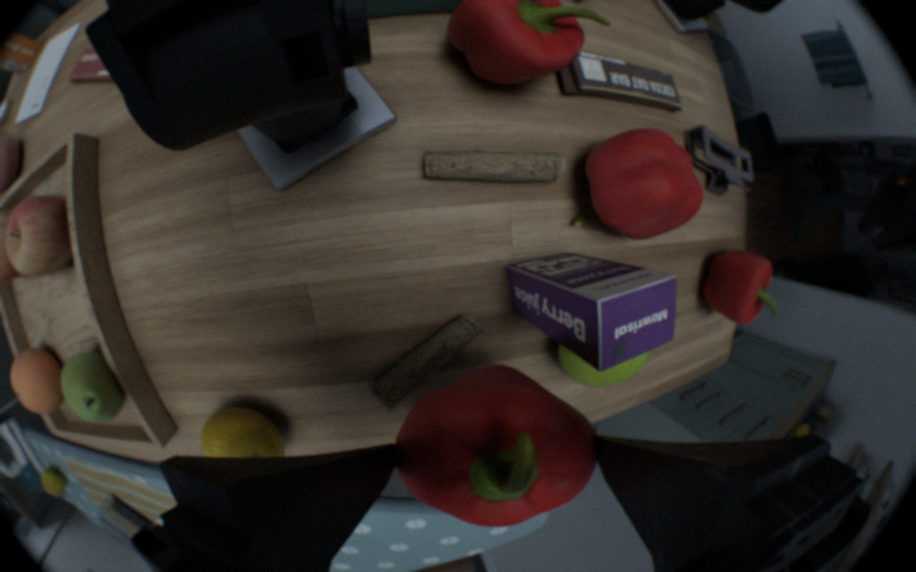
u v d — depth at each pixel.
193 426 0.198
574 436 0.095
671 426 0.948
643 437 1.112
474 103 0.191
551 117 0.202
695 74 0.217
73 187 0.110
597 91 0.190
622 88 0.189
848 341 0.679
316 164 0.173
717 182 0.234
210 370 0.193
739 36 0.856
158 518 0.239
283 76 0.060
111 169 0.141
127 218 0.155
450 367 0.228
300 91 0.069
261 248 0.186
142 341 0.176
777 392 0.840
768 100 0.928
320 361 0.209
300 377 0.209
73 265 0.141
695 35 0.207
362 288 0.204
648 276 0.132
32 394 0.089
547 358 0.243
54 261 0.110
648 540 0.050
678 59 0.210
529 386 0.109
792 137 0.875
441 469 0.098
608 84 0.186
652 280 0.126
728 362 1.227
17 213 0.068
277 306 0.195
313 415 0.217
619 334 0.124
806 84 0.606
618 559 0.740
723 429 0.793
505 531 0.343
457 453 0.098
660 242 0.243
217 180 0.169
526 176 0.193
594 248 0.230
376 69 0.173
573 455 0.094
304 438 0.220
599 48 0.195
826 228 1.980
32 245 0.083
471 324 0.207
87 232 0.131
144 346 0.177
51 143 0.106
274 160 0.165
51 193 0.117
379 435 0.231
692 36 0.206
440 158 0.179
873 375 0.456
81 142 0.109
